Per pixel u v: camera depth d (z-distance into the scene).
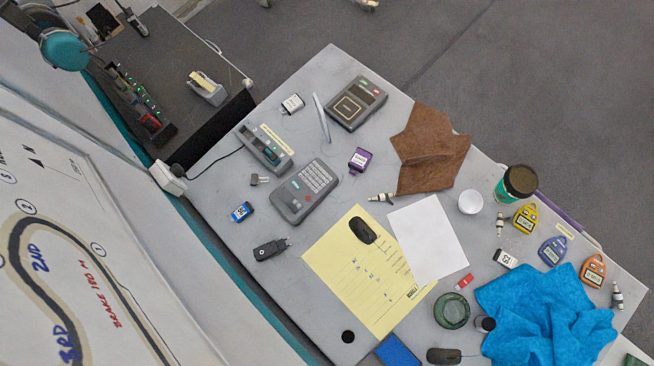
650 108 1.766
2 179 0.264
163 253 0.499
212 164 0.983
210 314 0.462
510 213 0.822
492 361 0.699
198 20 2.507
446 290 0.780
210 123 1.003
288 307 0.815
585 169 1.696
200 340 0.352
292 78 1.060
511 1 2.191
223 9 2.511
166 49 1.127
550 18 2.098
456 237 0.821
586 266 0.730
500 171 0.865
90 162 0.472
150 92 1.063
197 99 1.021
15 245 0.221
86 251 0.299
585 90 1.867
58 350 0.185
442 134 0.909
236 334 0.477
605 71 1.896
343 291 0.813
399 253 0.828
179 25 1.164
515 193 0.718
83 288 0.252
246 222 0.909
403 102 0.977
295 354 0.617
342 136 0.963
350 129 0.940
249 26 2.395
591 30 2.021
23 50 0.644
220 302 0.535
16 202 0.258
